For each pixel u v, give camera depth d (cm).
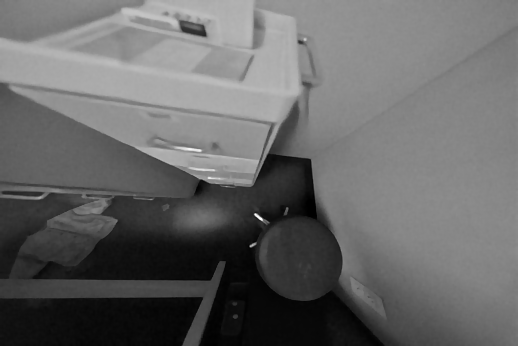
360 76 32.8
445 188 27.1
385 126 42.5
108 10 17.5
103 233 61.7
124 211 68.2
